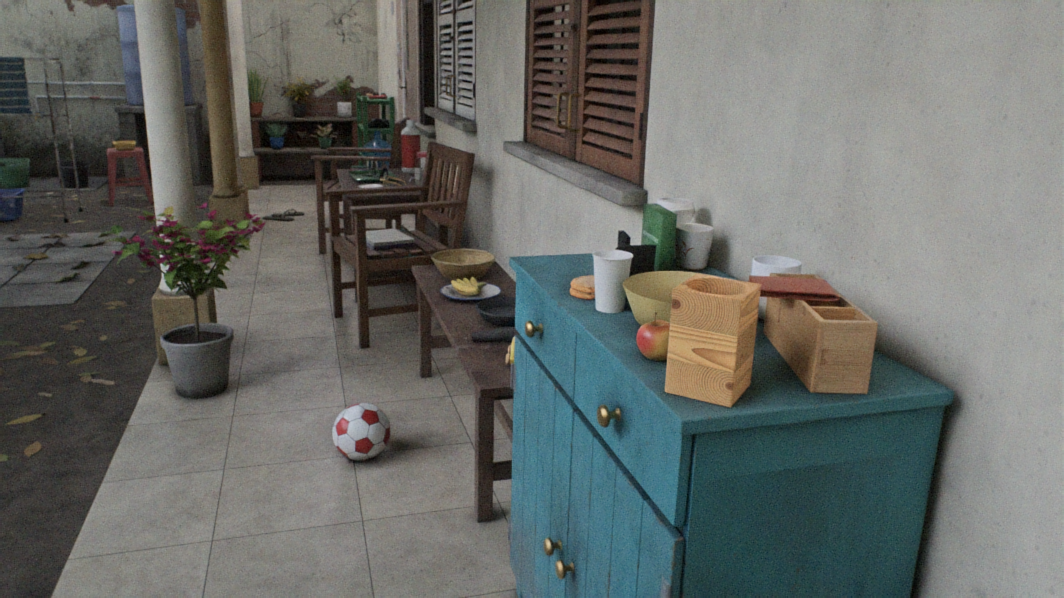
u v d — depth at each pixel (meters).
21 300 4.131
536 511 1.685
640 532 1.146
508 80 3.365
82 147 7.999
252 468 2.534
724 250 1.710
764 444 1.032
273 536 2.182
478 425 2.186
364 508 2.328
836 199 1.343
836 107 1.330
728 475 1.029
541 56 2.918
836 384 1.057
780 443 1.039
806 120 1.410
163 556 2.083
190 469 2.517
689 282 1.052
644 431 1.111
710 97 1.733
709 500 1.032
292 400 3.035
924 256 1.159
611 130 2.319
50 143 7.911
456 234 3.651
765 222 1.553
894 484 1.117
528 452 1.722
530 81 3.065
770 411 1.006
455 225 3.650
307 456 2.618
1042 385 0.983
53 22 7.639
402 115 6.810
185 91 7.669
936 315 1.143
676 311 1.016
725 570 1.072
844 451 1.074
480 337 2.392
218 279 3.046
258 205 6.833
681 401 1.025
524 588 1.822
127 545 2.125
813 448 1.057
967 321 1.090
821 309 1.091
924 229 1.156
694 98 1.803
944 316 1.129
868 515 1.119
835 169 1.341
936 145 1.126
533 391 1.657
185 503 2.329
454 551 2.137
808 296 1.127
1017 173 1.001
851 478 1.091
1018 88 0.993
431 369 3.281
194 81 8.119
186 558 2.078
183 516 2.264
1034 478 1.001
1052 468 0.976
